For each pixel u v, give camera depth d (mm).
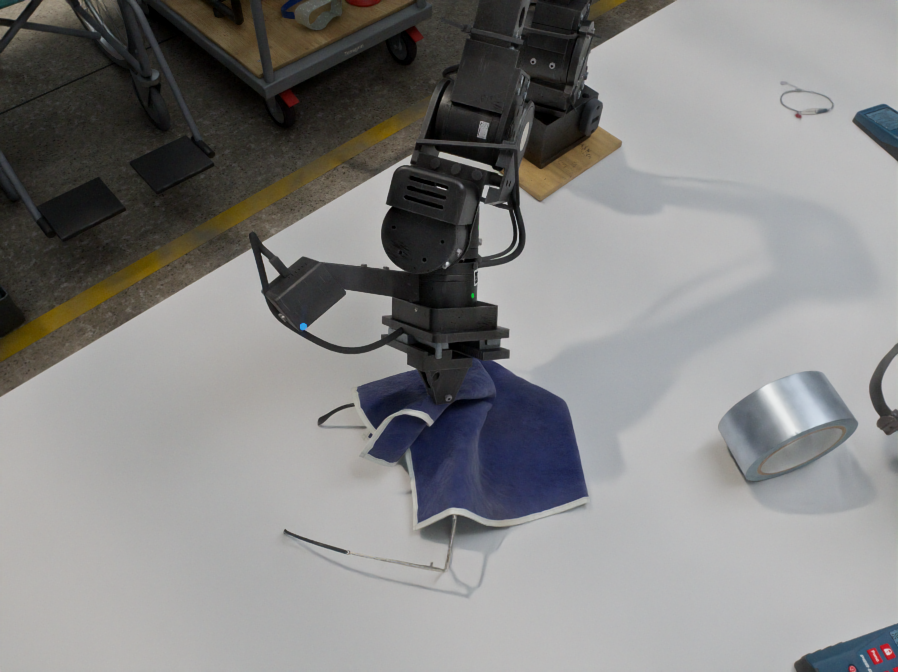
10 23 1875
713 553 660
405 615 623
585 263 854
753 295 833
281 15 2128
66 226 1736
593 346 787
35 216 1732
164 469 693
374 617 621
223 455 703
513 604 630
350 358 770
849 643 594
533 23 783
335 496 682
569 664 604
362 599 629
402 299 661
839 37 1136
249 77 1985
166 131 2136
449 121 581
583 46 786
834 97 1048
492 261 634
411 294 610
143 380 748
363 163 2079
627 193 922
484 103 570
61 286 1800
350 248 857
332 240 864
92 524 660
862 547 667
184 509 671
